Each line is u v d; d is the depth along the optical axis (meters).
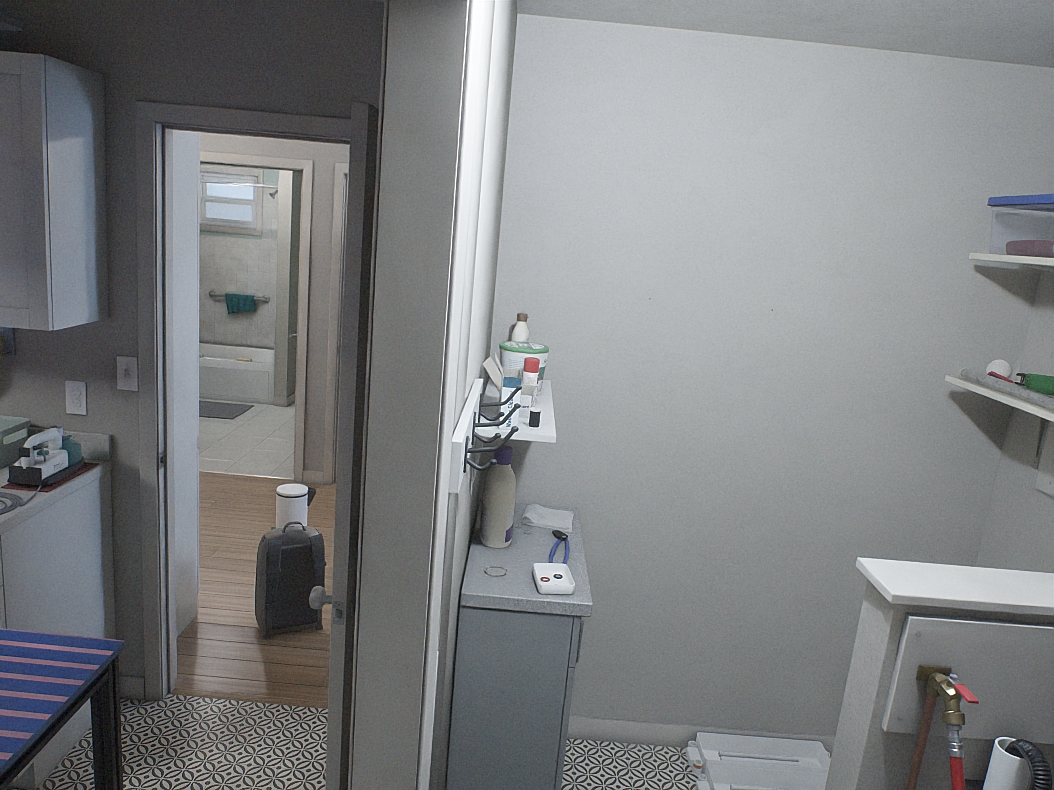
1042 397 1.998
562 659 1.985
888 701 1.318
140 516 2.666
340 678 1.784
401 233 1.031
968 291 2.476
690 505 2.636
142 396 2.563
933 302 2.485
